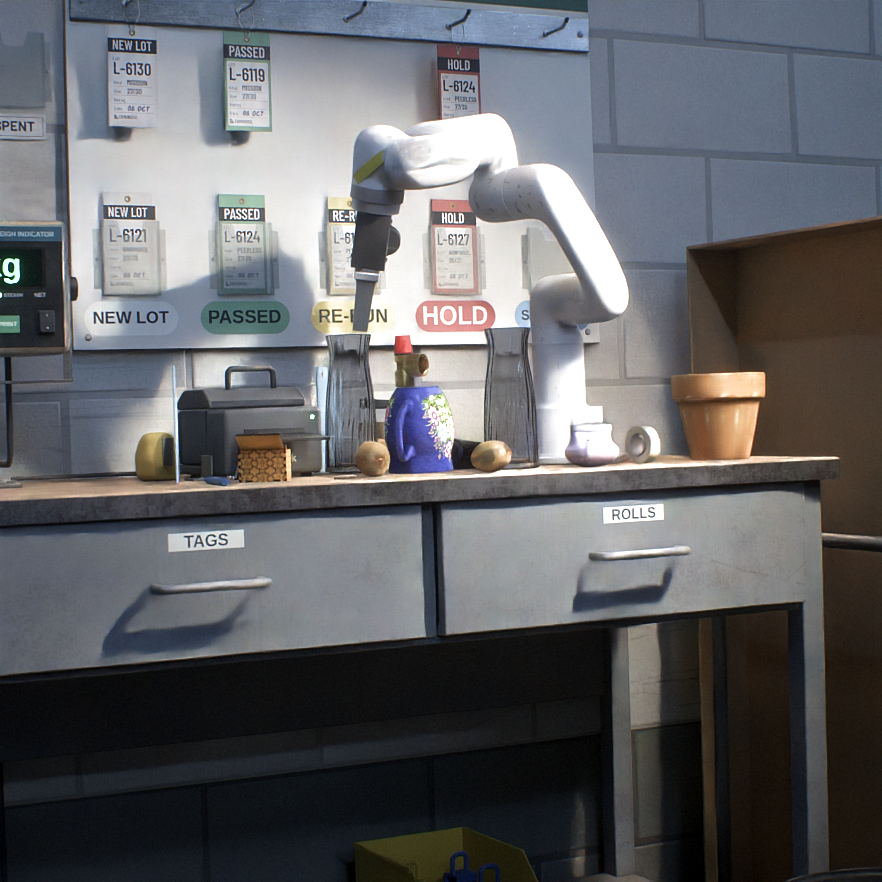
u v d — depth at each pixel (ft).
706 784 10.921
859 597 10.126
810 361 10.438
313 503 7.764
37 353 8.487
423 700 10.133
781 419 10.692
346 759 10.136
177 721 9.487
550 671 10.501
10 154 9.308
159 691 9.444
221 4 9.736
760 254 10.813
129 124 9.400
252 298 9.845
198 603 7.560
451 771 10.433
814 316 10.392
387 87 10.215
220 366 9.818
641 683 11.018
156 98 9.466
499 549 8.202
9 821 9.282
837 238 10.188
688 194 11.199
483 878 9.948
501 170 9.129
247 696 9.664
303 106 9.985
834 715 10.346
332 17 10.029
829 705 10.383
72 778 9.436
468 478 8.100
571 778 10.794
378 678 10.009
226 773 9.818
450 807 10.428
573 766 10.801
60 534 7.298
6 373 8.752
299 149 9.973
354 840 10.159
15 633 7.212
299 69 9.975
